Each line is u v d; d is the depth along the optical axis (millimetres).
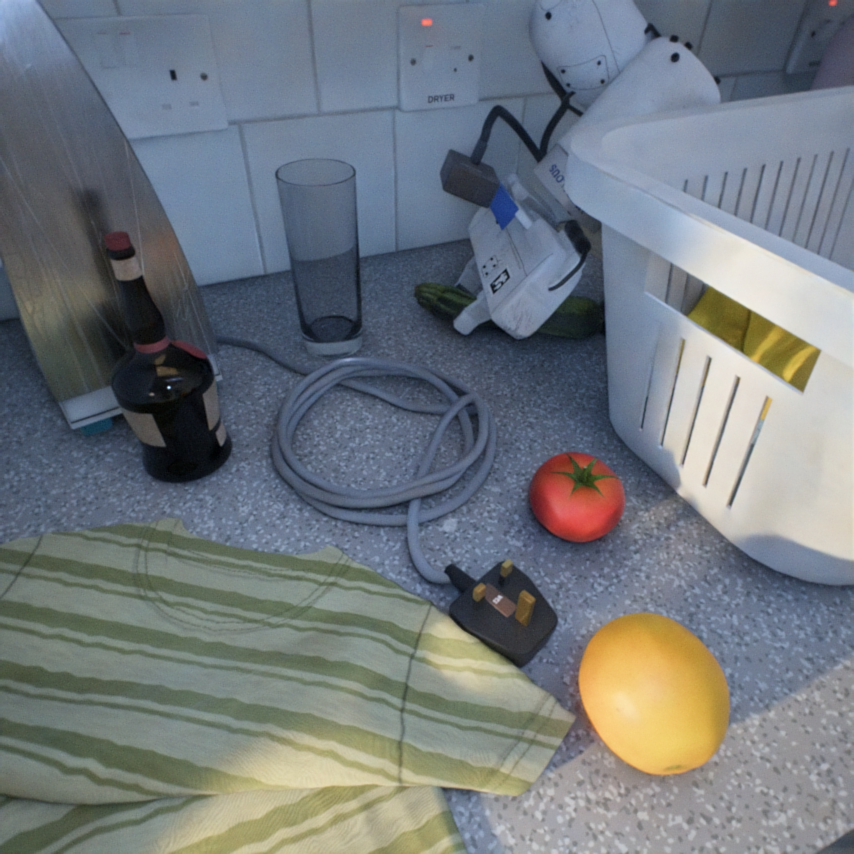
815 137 471
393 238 679
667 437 401
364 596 347
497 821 271
